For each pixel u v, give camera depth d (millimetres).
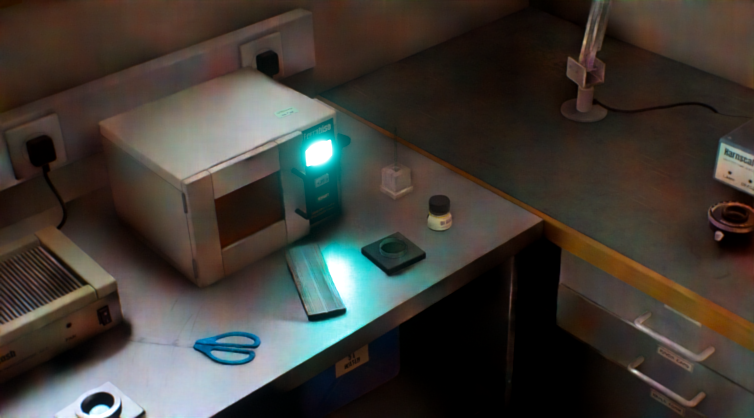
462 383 1896
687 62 2062
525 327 2729
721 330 1436
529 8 2310
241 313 1444
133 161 1475
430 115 1909
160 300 1472
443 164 1763
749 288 1468
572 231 1592
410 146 1816
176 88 1703
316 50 1943
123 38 1652
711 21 1984
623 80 2010
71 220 1645
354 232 1602
